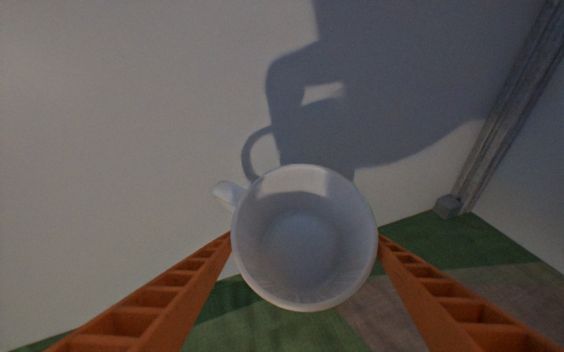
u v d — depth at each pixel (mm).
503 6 245
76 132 179
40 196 195
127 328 75
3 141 167
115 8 149
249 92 206
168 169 219
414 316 88
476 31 251
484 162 354
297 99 224
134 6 152
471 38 254
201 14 165
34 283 237
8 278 225
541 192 323
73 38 150
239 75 195
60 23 145
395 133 293
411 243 371
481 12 240
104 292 275
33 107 162
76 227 220
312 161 273
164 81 180
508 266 334
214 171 237
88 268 249
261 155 245
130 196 221
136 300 84
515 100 303
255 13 176
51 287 247
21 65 149
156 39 165
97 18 149
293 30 191
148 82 177
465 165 381
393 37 223
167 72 177
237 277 337
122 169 205
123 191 216
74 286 256
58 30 146
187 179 231
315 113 239
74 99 167
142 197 226
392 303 300
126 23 155
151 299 87
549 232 324
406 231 391
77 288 259
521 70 291
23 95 157
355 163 298
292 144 250
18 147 172
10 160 174
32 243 214
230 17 172
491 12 244
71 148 183
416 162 339
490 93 312
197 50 176
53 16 142
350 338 271
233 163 239
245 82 200
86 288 263
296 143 251
